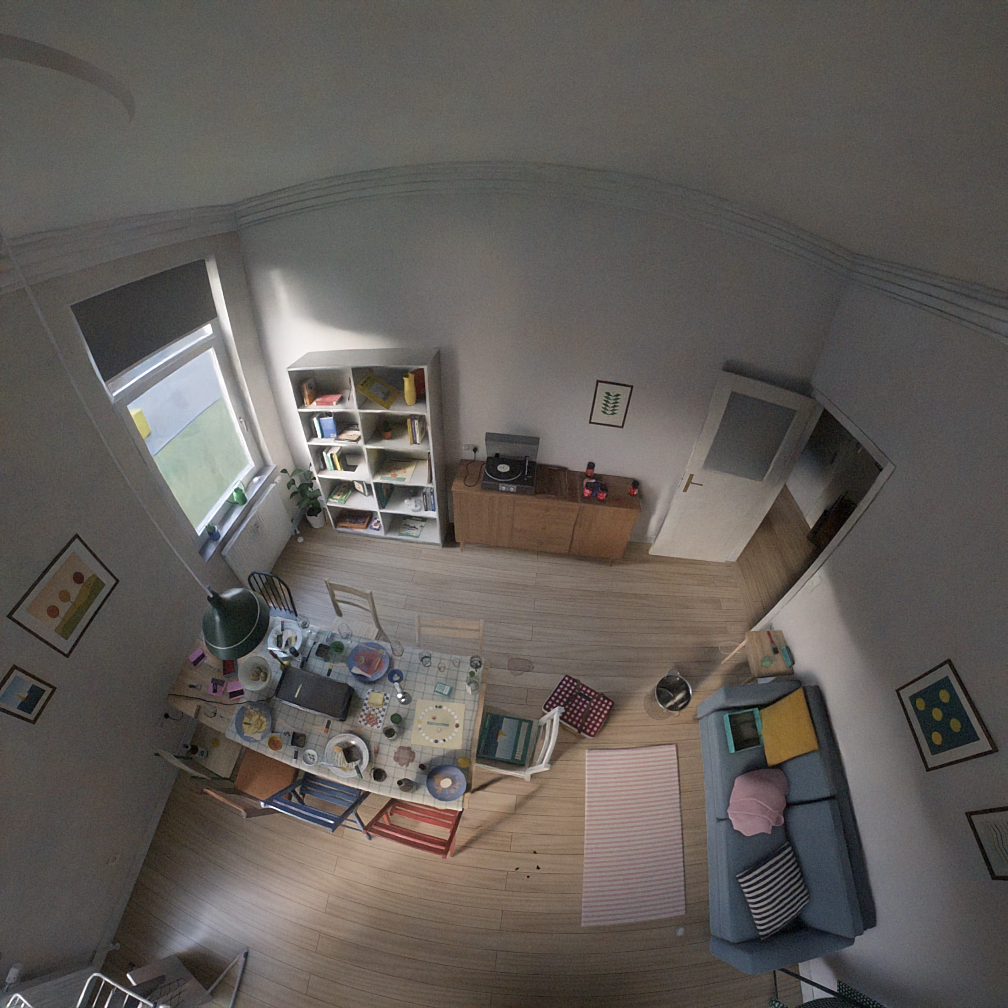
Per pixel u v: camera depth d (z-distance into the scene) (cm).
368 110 66.7
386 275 229.6
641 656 288.8
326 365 247.6
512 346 262.0
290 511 370.6
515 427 311.2
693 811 186.9
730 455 276.8
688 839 171.6
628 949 119.3
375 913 136.5
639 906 140.3
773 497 297.8
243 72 32.7
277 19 22.2
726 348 231.9
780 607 252.3
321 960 107.0
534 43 35.7
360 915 133.9
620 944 122.5
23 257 63.1
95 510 135.6
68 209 58.3
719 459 281.9
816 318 193.5
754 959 78.1
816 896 91.9
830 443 372.7
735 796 154.9
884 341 142.9
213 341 224.0
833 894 84.1
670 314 224.7
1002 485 74.6
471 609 322.4
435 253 216.7
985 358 77.8
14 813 60.5
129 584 162.3
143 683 164.8
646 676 274.7
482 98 64.1
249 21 20.9
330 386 297.5
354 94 54.2
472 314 247.5
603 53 36.3
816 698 172.9
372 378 278.1
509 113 76.1
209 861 136.7
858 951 65.7
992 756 56.6
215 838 150.1
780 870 111.0
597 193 172.1
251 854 149.2
